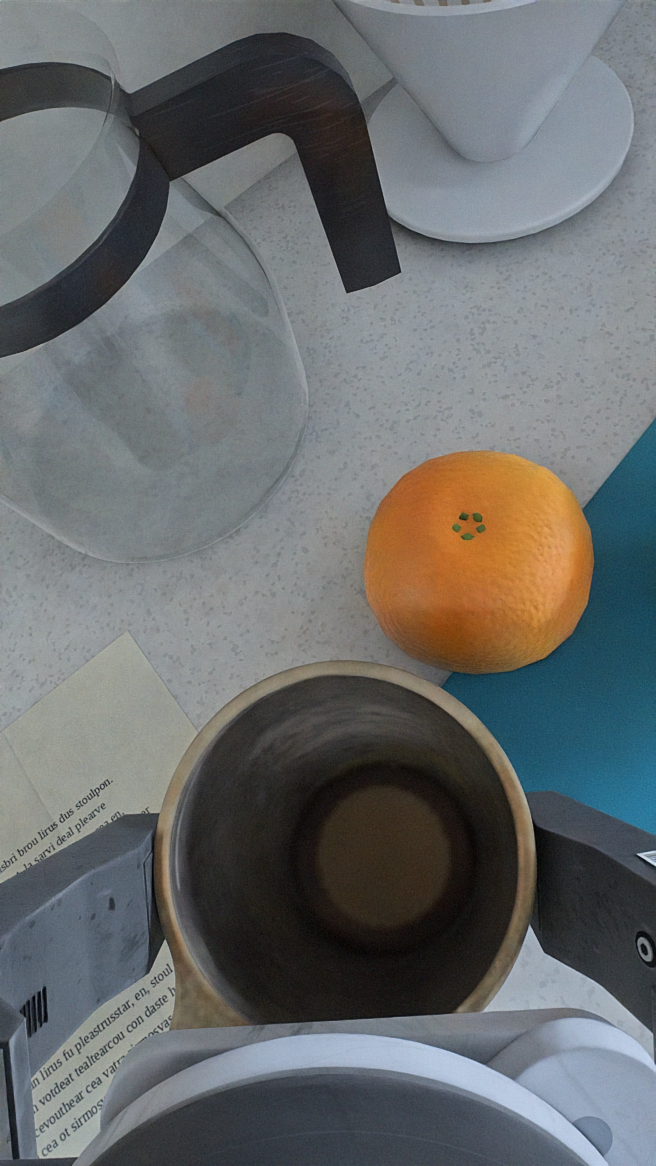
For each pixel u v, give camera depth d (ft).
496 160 0.896
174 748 0.768
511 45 0.664
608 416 0.798
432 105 0.794
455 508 0.630
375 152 0.944
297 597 0.799
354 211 0.670
